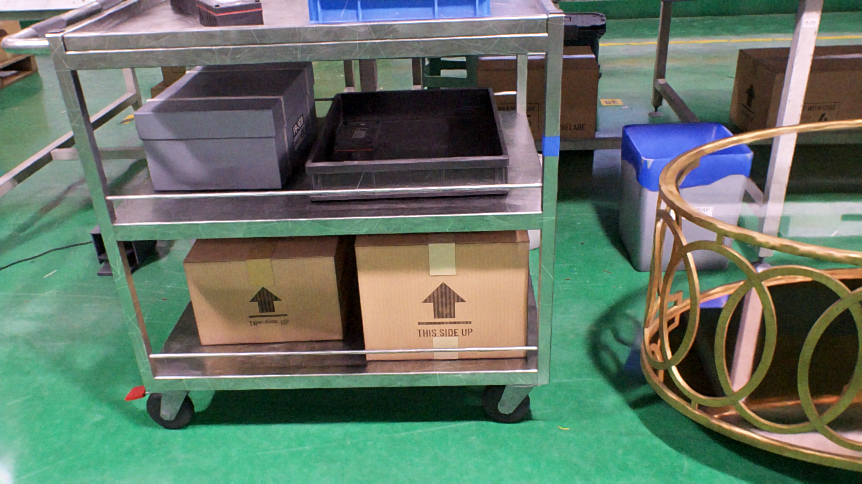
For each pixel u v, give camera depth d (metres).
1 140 3.330
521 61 1.691
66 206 2.627
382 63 4.303
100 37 1.136
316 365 1.455
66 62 1.153
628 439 1.464
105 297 2.047
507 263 1.348
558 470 1.399
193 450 1.490
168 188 1.402
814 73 2.686
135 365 1.757
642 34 4.686
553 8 1.153
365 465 1.432
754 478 1.360
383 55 1.137
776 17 4.969
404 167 1.287
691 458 1.411
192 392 1.656
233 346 1.526
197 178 1.389
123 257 1.325
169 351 1.520
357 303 1.654
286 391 1.645
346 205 1.313
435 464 1.426
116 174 2.888
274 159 1.361
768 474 1.367
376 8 1.187
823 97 2.726
